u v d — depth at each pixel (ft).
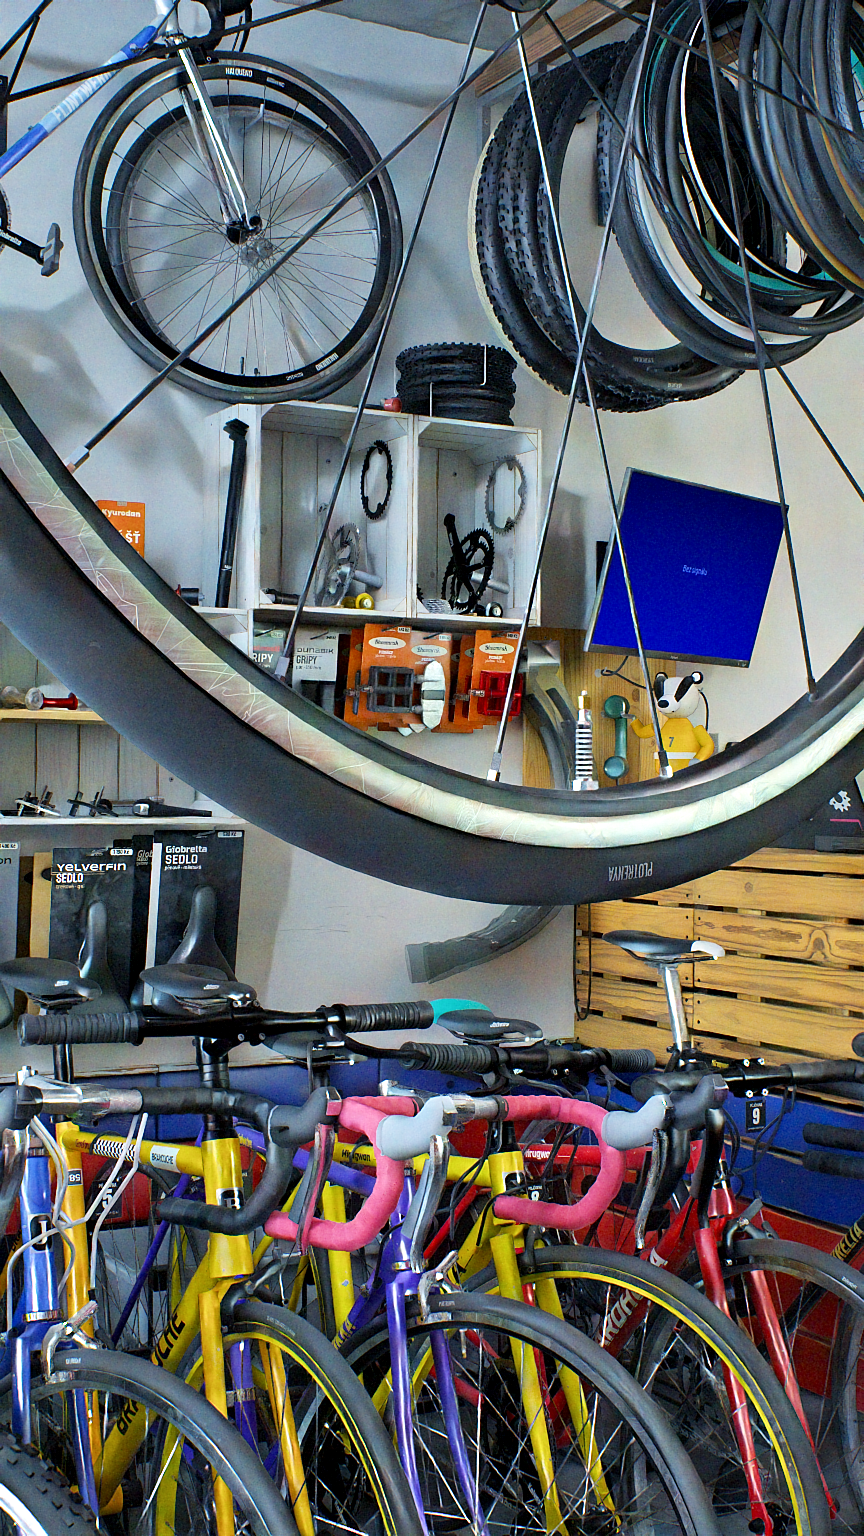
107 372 13.093
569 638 14.930
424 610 13.283
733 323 12.223
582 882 2.039
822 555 16.283
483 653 13.834
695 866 2.180
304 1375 8.901
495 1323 6.758
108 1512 8.141
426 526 14.295
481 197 13.242
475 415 13.531
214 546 13.236
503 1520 10.278
